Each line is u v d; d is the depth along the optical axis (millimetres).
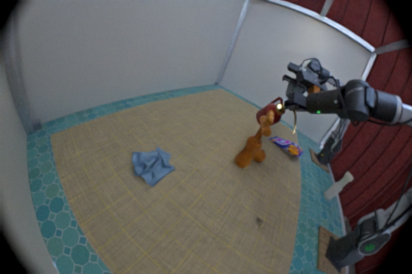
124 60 445
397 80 377
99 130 359
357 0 366
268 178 417
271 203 335
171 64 660
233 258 201
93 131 347
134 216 218
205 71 951
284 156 560
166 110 571
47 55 209
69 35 235
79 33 256
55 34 198
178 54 655
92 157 282
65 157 245
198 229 238
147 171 313
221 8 664
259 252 217
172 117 541
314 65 423
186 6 494
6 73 111
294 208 334
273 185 396
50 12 149
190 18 560
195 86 960
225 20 767
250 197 336
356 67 532
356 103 157
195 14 564
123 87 510
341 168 895
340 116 209
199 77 934
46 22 156
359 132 727
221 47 929
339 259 165
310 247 229
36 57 182
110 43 360
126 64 462
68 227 145
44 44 185
